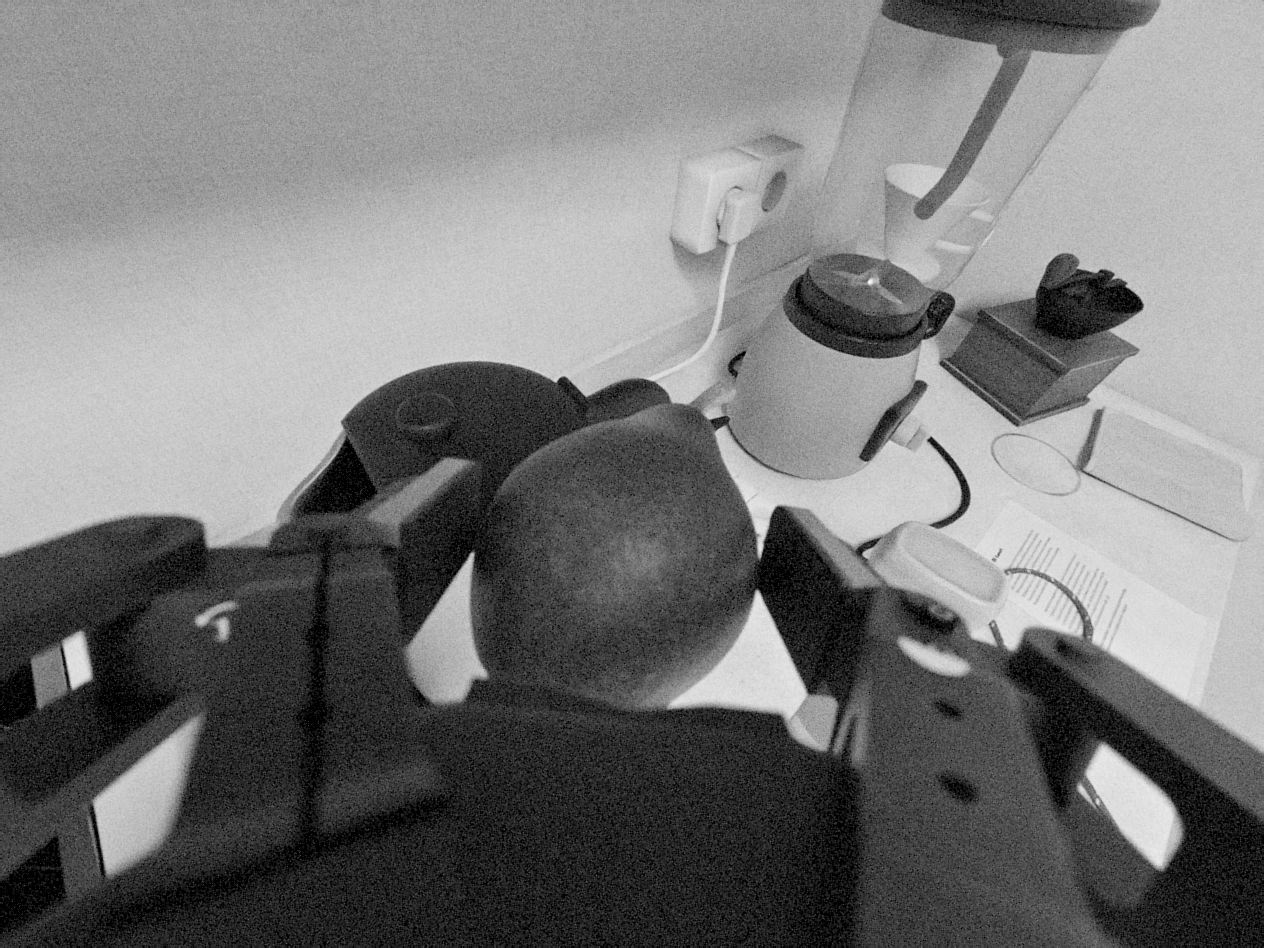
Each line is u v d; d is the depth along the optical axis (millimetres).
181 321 279
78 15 198
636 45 365
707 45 407
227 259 276
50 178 218
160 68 220
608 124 388
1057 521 516
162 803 156
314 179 281
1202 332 596
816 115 565
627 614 86
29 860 178
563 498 92
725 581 94
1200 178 542
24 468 271
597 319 517
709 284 623
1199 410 631
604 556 86
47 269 233
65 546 54
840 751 53
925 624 65
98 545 55
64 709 57
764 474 523
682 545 90
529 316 451
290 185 275
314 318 325
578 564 87
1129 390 670
